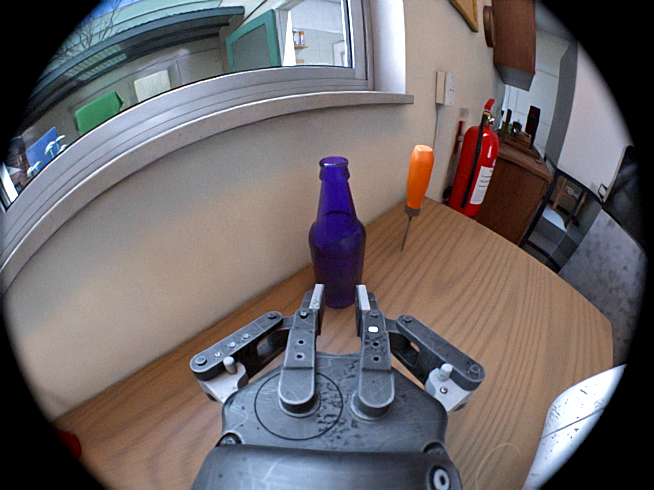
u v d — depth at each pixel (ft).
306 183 0.893
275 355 0.340
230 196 0.686
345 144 0.917
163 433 0.431
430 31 0.770
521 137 2.248
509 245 1.085
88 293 0.397
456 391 0.184
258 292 1.041
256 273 0.965
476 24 0.909
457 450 0.363
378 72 1.005
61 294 0.298
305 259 1.168
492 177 2.345
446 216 1.381
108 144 0.412
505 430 0.340
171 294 0.683
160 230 0.553
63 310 0.308
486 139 1.541
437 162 1.810
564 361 0.407
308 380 0.191
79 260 0.346
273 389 0.201
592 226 0.883
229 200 0.691
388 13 0.644
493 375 0.544
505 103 5.293
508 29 1.115
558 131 1.996
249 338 0.290
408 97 0.911
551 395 0.332
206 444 0.445
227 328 0.865
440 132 1.547
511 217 2.329
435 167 1.830
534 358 0.513
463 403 0.183
